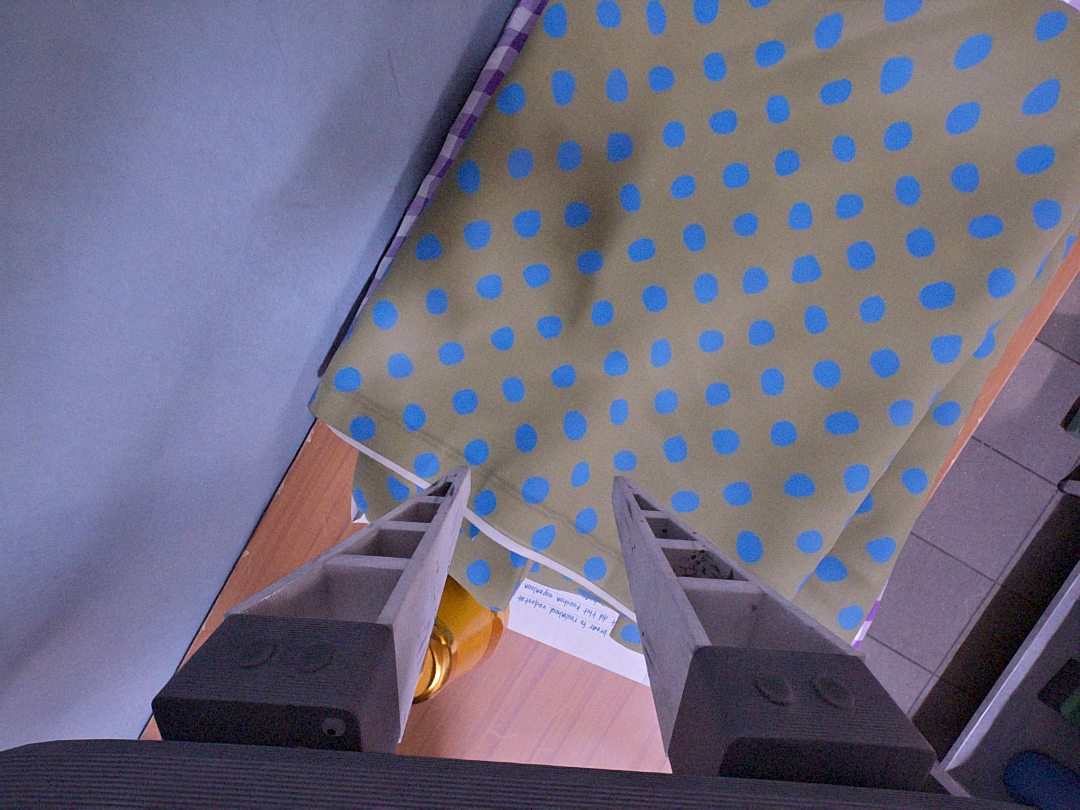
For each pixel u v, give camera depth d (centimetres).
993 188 17.0
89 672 16.5
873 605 18.1
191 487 16.1
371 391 18.0
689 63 17.7
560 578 19.4
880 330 17.6
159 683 22.2
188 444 14.8
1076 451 107.3
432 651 16.8
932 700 111.3
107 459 12.1
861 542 18.0
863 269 17.7
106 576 14.6
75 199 8.3
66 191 8.1
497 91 16.0
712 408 18.6
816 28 17.0
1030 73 15.8
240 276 12.9
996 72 16.0
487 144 16.2
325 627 5.8
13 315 8.4
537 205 17.9
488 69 17.9
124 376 11.2
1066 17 15.1
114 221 9.1
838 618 18.0
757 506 17.9
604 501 18.9
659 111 17.8
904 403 17.2
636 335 17.9
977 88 16.4
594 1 15.8
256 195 11.9
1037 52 15.5
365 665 5.3
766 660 5.7
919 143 17.4
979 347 17.5
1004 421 107.7
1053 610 96.2
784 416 18.1
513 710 21.8
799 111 17.6
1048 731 97.1
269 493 22.1
